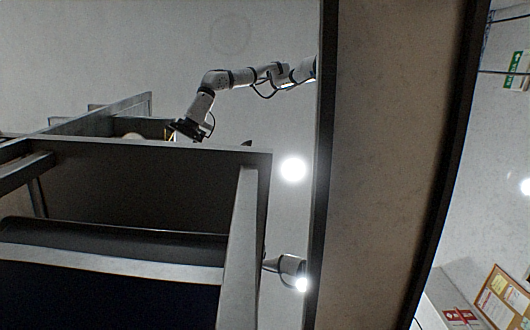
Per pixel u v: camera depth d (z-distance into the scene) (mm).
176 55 2759
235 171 658
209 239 511
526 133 1930
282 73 1178
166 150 637
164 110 2959
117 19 2604
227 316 260
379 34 577
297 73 1070
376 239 767
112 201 682
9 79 2771
